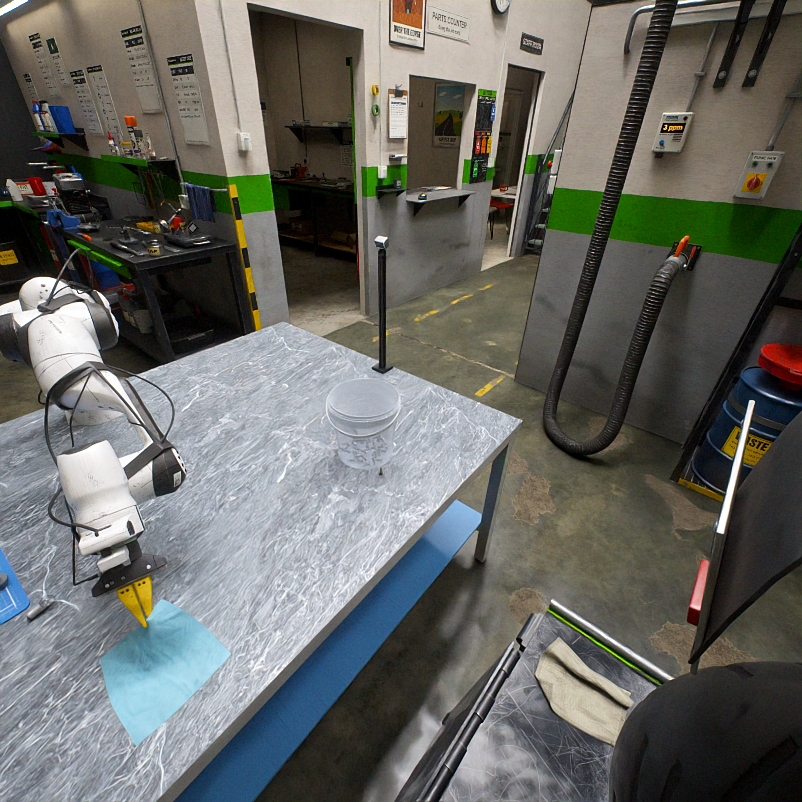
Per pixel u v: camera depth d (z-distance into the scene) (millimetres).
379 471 1118
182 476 811
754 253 1837
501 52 3928
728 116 1714
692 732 385
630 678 815
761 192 1693
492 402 2713
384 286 1407
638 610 1549
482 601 1570
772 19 1480
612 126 1978
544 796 669
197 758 608
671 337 2187
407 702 1290
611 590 1615
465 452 1189
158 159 2769
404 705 1283
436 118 4479
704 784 357
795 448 290
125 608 793
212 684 687
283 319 3158
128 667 693
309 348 1730
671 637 1468
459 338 3532
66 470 660
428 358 3217
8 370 2968
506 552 1753
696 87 1724
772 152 1627
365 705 1282
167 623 701
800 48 1522
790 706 341
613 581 1647
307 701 1089
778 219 1743
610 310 2329
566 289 2440
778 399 1699
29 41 3500
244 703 665
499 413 1355
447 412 1355
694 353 2148
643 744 433
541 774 692
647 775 412
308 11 2453
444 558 1456
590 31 1887
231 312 3148
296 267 5229
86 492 658
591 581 1646
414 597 1334
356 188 3384
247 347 1729
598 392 2575
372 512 999
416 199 3723
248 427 1272
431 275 4426
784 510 251
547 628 894
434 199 3743
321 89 5309
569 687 799
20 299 899
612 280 2258
